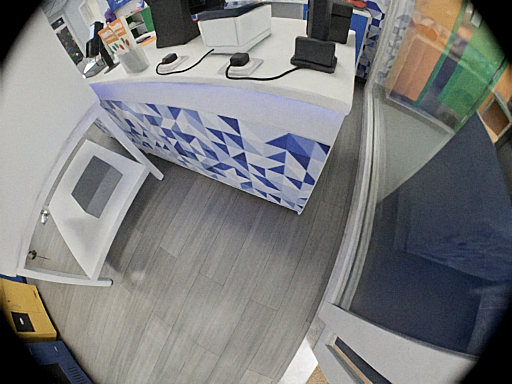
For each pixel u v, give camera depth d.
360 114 1.476
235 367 0.713
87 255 0.838
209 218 1.153
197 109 0.574
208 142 0.755
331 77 0.326
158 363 0.705
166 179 1.322
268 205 1.160
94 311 0.846
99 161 1.014
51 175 0.469
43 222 1.231
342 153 1.291
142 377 0.628
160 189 1.286
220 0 0.421
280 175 0.740
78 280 0.660
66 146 0.519
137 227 1.159
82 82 0.472
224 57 0.403
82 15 1.493
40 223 1.257
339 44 0.424
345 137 1.359
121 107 0.794
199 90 0.483
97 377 0.529
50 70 0.292
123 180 1.076
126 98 0.684
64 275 0.569
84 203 0.864
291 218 1.109
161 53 0.510
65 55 0.324
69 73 0.388
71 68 0.385
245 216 1.140
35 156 0.360
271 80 0.327
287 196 0.896
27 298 0.564
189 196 1.237
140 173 1.084
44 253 1.066
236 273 0.987
